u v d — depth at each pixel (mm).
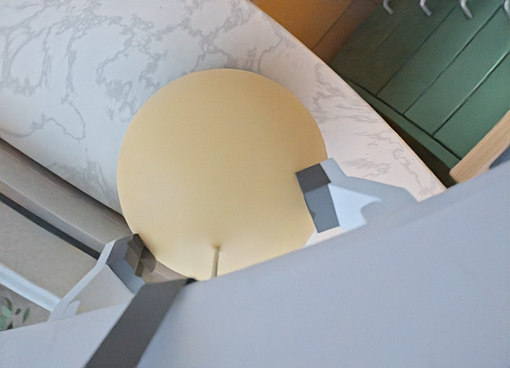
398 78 561
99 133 186
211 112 101
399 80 554
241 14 151
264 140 100
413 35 588
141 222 110
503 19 367
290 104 114
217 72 118
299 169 106
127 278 107
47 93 172
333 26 997
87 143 190
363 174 201
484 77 362
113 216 222
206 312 55
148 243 116
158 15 151
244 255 107
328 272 52
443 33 495
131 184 109
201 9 149
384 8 801
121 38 156
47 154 194
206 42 159
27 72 164
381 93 589
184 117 101
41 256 171
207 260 108
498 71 341
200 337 51
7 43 153
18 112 177
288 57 163
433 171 694
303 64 164
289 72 167
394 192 72
